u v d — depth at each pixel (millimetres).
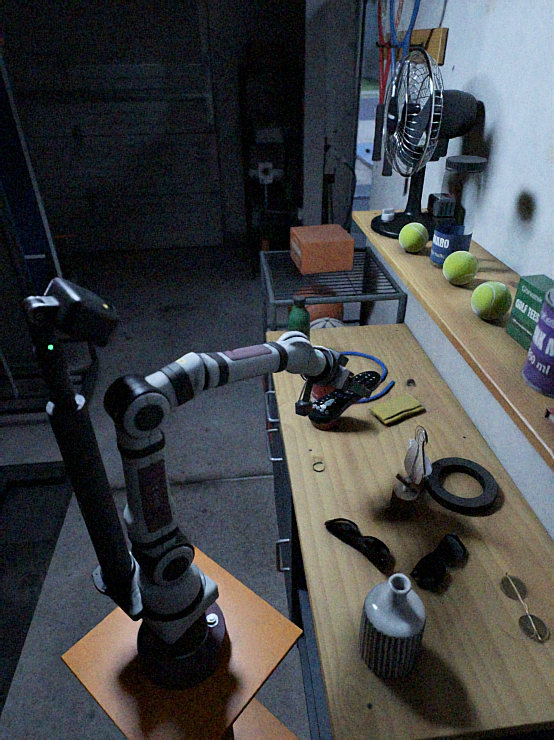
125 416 614
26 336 2316
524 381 702
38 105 4221
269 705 1539
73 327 595
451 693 746
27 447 2547
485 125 1129
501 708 729
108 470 2402
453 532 970
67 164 4497
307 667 1539
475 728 708
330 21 4173
